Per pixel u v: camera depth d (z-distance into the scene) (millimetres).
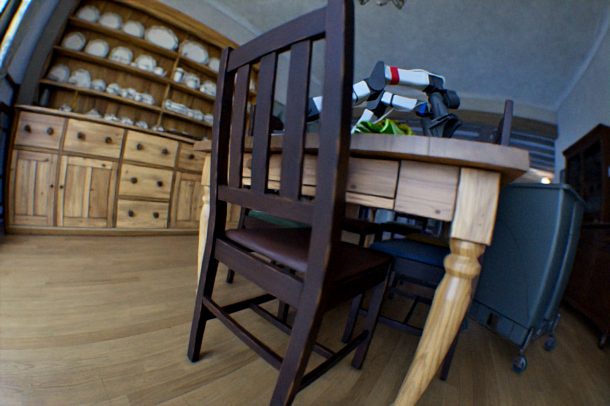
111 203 1501
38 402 159
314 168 576
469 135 3995
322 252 380
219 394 504
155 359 555
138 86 1762
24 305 409
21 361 216
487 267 938
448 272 386
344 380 650
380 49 2751
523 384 458
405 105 905
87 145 1247
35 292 516
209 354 670
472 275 349
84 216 1316
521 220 757
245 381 584
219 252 612
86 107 1393
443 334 362
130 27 1440
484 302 898
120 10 1274
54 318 472
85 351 434
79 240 1220
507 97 2562
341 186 365
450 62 2469
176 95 2132
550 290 572
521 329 625
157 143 1748
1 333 220
